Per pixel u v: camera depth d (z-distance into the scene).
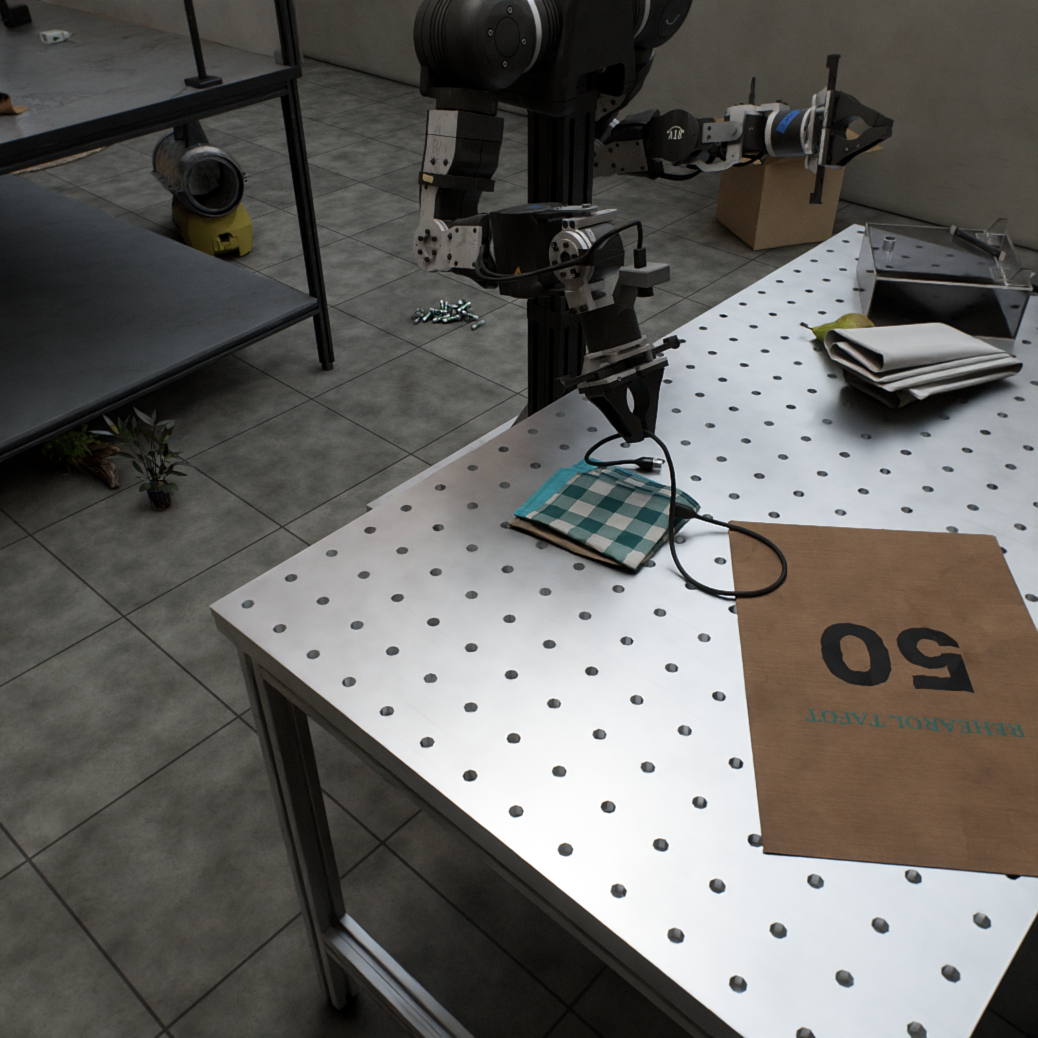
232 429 2.634
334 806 1.702
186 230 3.401
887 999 0.670
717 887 0.747
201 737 1.821
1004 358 1.301
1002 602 0.972
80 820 1.684
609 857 0.754
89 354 2.484
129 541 2.267
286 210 3.854
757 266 3.428
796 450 1.183
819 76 3.739
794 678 0.895
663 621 0.955
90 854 1.633
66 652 1.993
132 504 2.377
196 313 2.660
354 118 4.778
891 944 0.700
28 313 2.661
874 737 0.842
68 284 2.802
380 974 1.254
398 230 3.695
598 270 0.988
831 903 0.725
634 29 1.224
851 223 3.723
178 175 3.272
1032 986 1.456
